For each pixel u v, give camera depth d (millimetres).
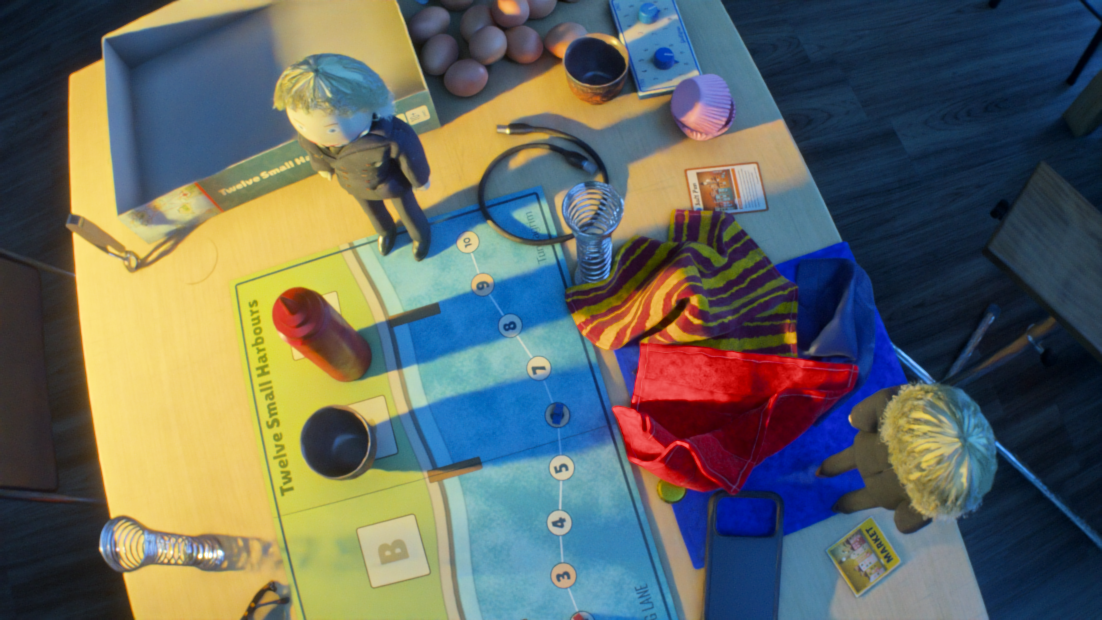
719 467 791
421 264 916
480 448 850
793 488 822
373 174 728
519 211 931
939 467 507
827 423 841
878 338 865
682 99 903
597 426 853
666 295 815
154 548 671
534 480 837
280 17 1038
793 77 1836
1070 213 981
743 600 778
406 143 689
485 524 825
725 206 925
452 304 900
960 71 1834
